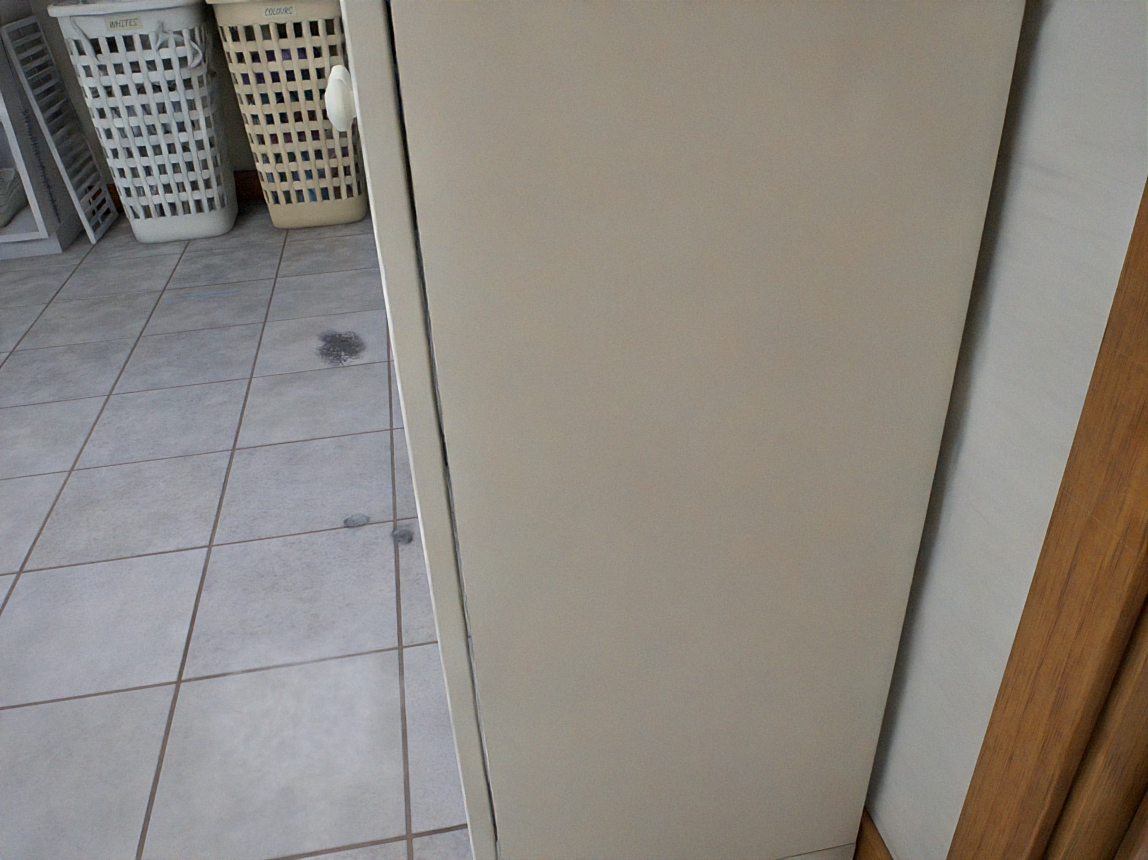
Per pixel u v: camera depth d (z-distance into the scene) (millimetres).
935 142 440
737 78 406
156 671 1032
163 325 1874
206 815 865
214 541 1238
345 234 2324
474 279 431
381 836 841
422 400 460
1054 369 455
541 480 497
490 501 497
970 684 571
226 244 2297
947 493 570
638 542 532
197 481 1367
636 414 487
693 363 478
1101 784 465
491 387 462
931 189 452
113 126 2147
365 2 364
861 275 470
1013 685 499
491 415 470
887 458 536
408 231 415
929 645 617
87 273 2160
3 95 2050
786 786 682
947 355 506
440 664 1027
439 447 477
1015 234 471
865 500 550
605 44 388
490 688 570
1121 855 500
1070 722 453
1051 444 465
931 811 642
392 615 1099
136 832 851
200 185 2267
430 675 1013
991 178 456
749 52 401
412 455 476
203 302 1972
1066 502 436
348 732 948
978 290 510
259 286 2039
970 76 426
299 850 830
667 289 453
